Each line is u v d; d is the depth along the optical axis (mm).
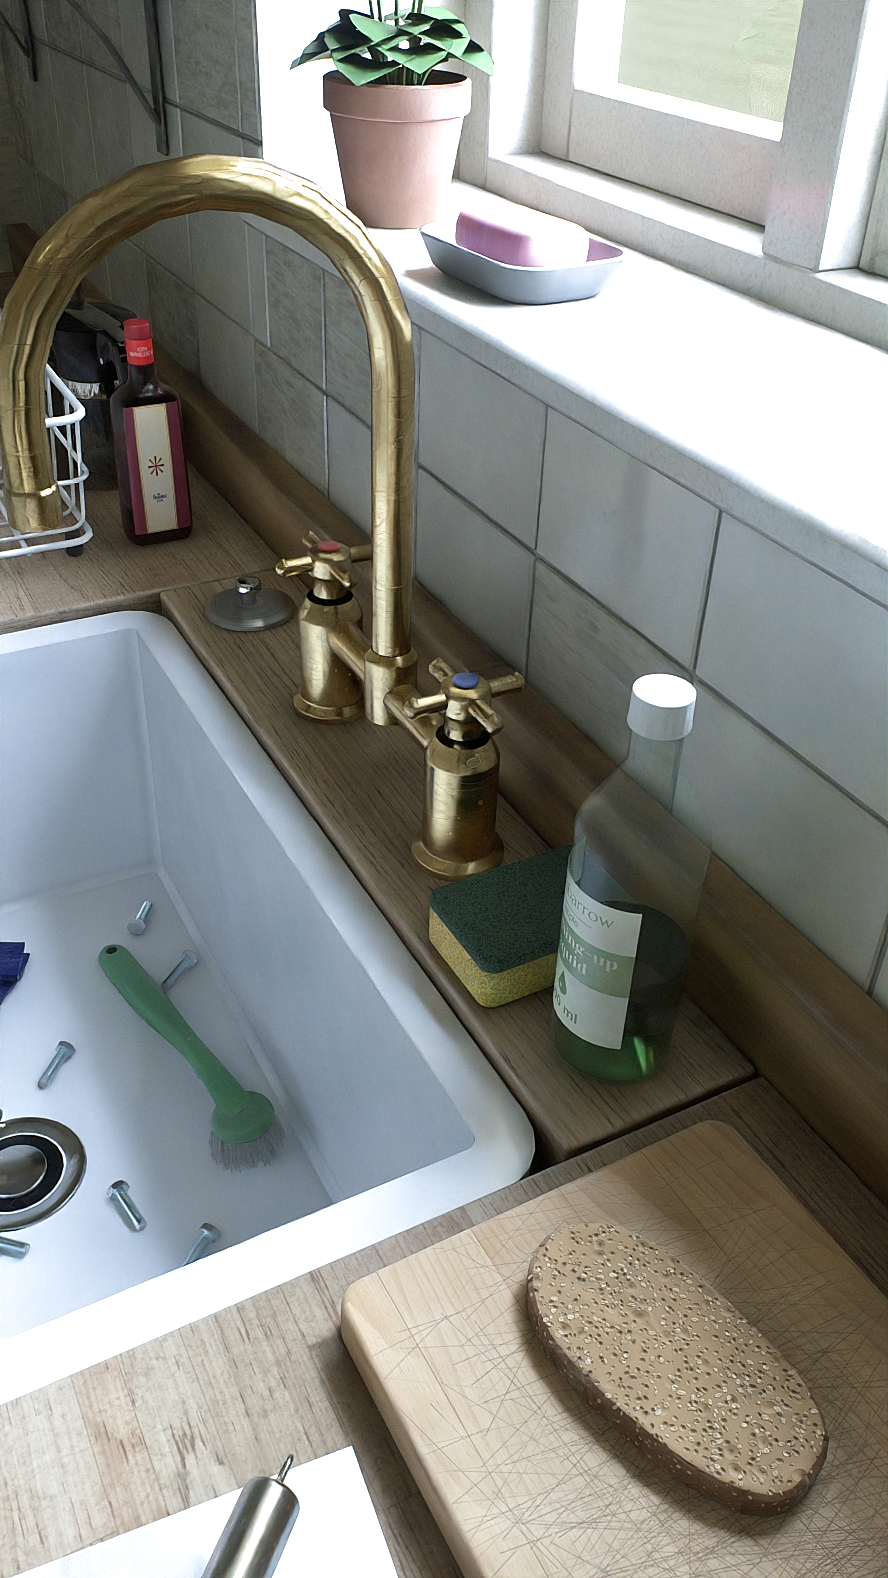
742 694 602
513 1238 508
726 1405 441
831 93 679
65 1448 457
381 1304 483
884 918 553
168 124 1118
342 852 751
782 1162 569
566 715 756
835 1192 557
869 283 708
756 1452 428
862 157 693
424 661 848
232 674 897
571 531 700
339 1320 501
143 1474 451
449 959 659
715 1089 605
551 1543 416
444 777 687
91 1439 460
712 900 622
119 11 1162
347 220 595
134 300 1355
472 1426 446
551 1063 612
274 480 1028
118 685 990
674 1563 412
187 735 902
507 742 769
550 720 749
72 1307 761
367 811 771
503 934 639
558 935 639
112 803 1044
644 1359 454
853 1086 555
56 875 1055
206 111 1029
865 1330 480
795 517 511
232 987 967
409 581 722
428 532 860
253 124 951
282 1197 829
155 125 1134
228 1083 855
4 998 958
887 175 696
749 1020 613
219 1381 479
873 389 630
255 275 1024
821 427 584
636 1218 517
